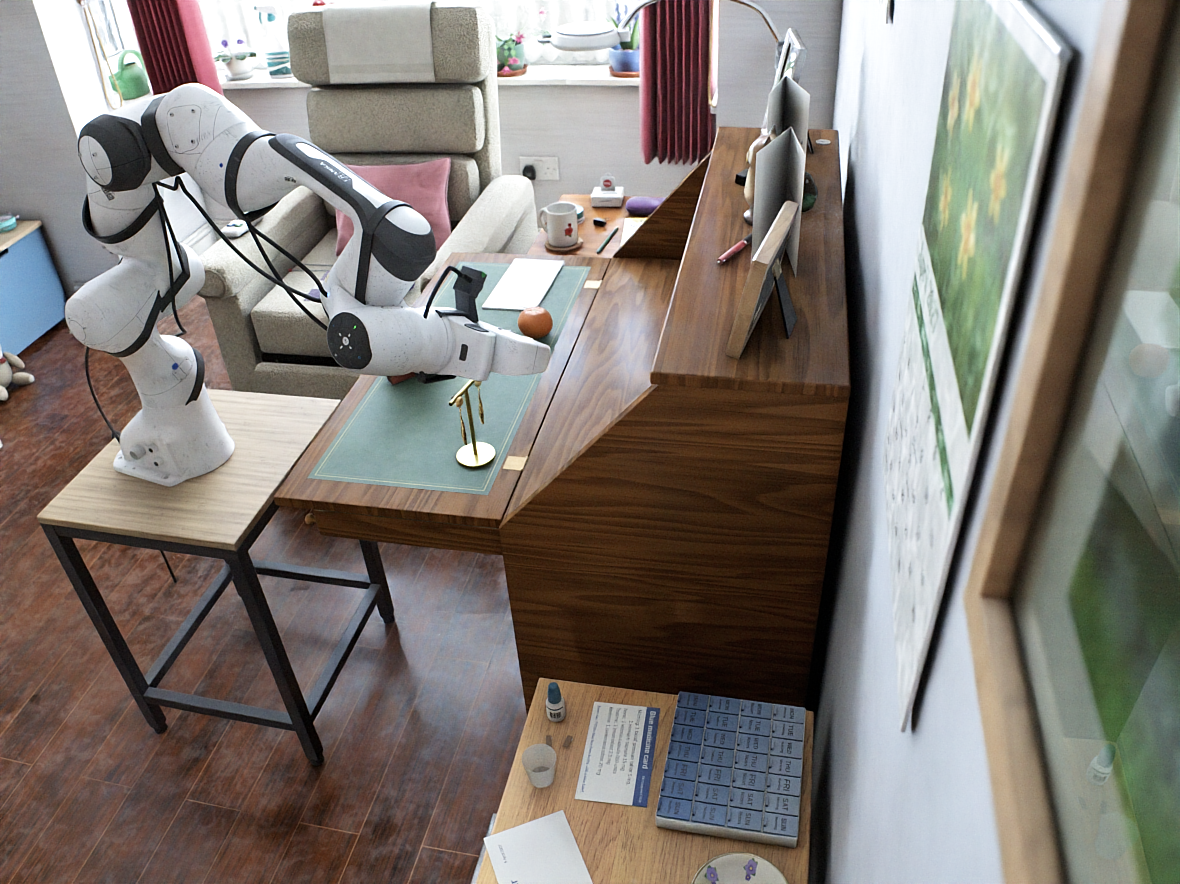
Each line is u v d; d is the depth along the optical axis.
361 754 1.876
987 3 0.487
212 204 3.862
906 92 0.898
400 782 1.819
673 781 1.096
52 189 3.253
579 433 1.478
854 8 1.860
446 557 2.343
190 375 1.570
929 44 0.755
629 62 3.151
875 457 0.950
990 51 0.474
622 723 1.195
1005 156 0.429
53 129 3.102
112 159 1.173
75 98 3.070
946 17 0.672
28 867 1.680
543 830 1.075
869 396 1.059
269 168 1.140
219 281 2.398
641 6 2.271
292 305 2.479
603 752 1.160
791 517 1.187
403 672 2.048
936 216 0.622
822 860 1.105
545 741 1.179
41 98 3.038
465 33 2.491
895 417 0.758
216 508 1.564
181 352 1.544
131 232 1.353
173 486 1.619
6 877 1.662
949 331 0.545
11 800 1.801
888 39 1.110
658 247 1.959
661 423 1.140
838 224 1.404
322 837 1.725
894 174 0.961
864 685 0.872
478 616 2.175
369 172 2.633
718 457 1.153
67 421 2.939
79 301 1.388
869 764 0.782
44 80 2.995
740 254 1.334
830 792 1.096
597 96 3.282
